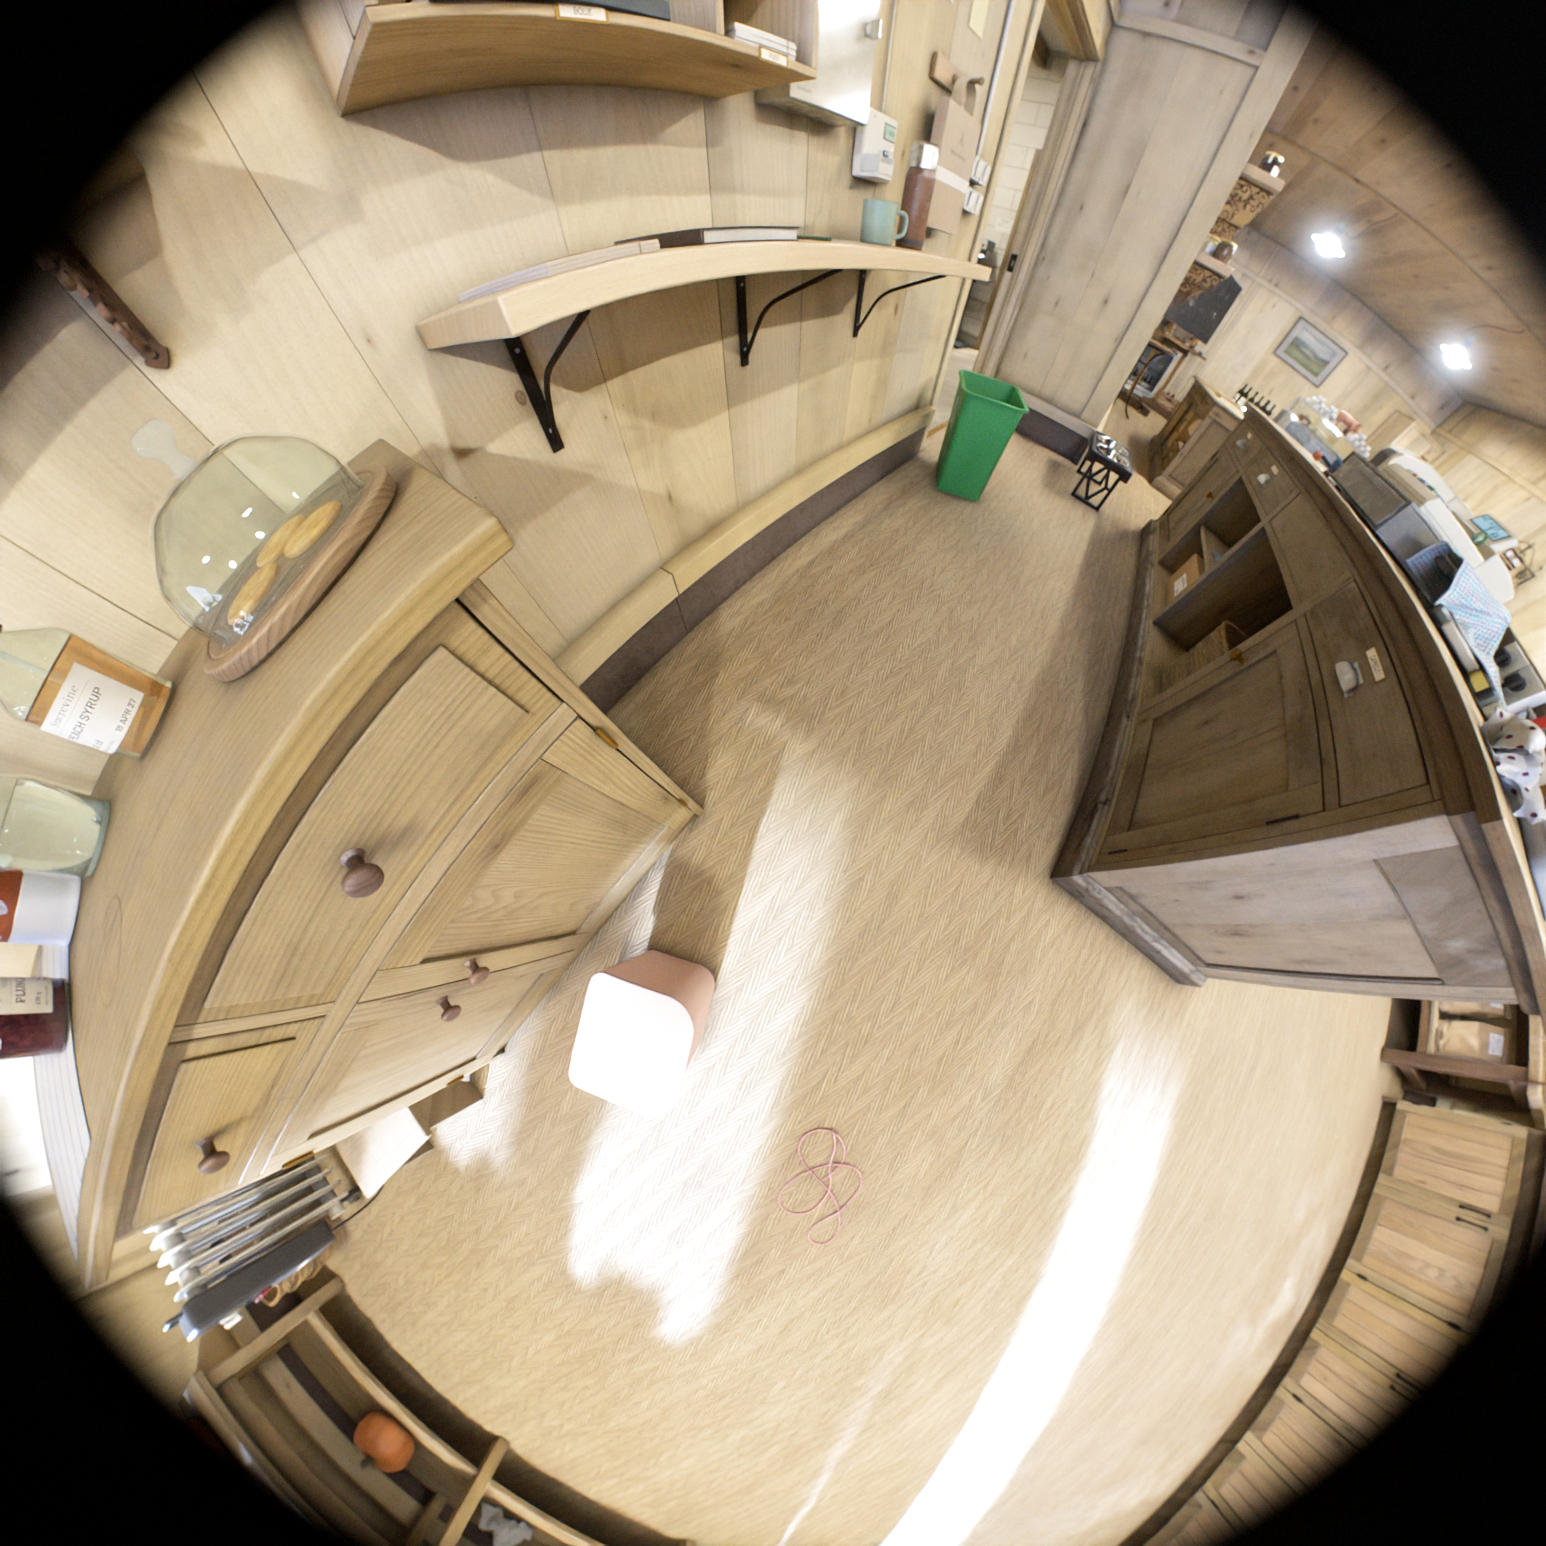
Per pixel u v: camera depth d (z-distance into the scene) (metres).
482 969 0.390
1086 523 1.534
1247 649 0.562
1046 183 0.606
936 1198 0.590
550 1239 0.494
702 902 0.876
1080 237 0.773
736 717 1.055
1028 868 0.915
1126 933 0.804
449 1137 0.574
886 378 1.032
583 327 0.361
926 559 1.318
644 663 1.063
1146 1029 0.725
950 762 1.021
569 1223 0.525
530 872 0.439
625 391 0.499
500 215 0.167
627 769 0.503
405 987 0.294
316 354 0.142
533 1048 0.711
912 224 0.436
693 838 0.932
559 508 0.570
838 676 1.110
